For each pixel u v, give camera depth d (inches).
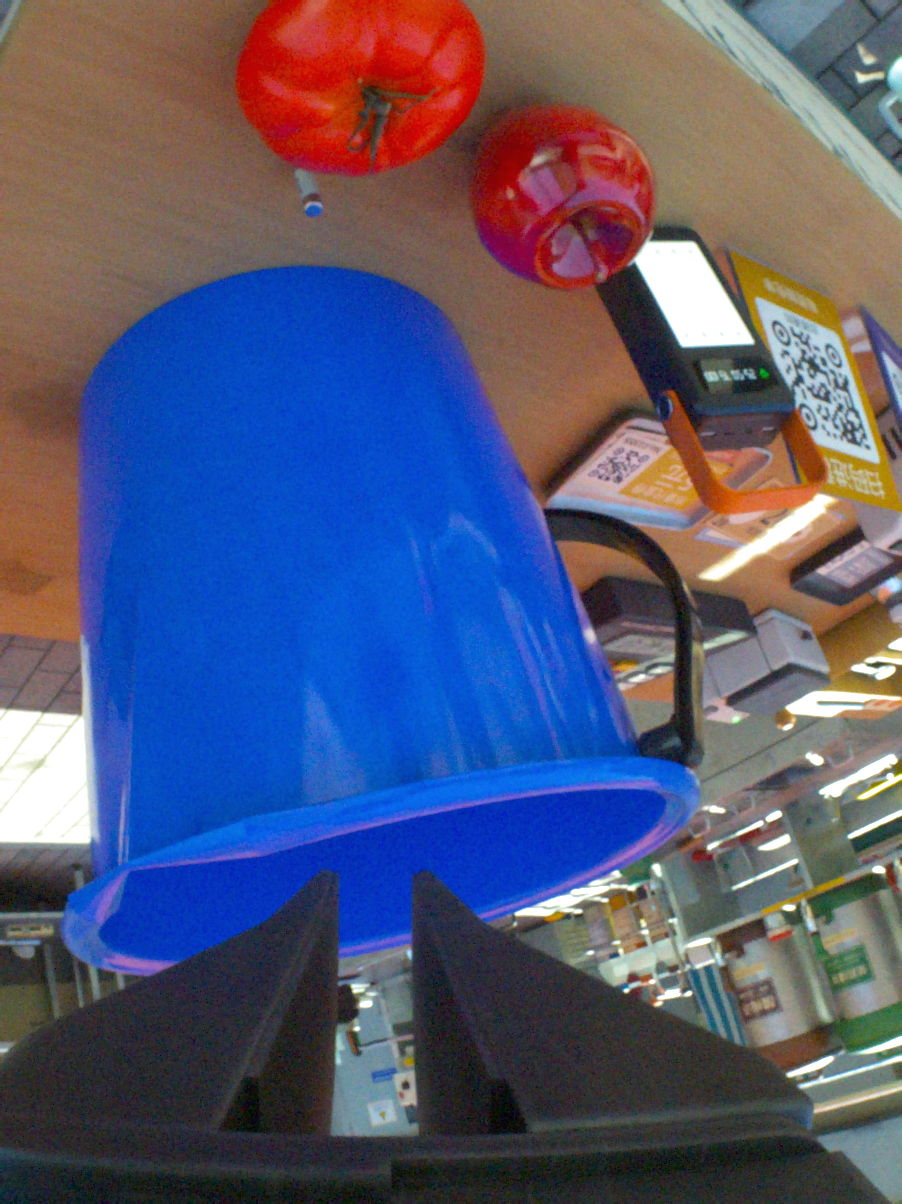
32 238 15.09
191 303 16.89
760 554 32.93
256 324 16.32
